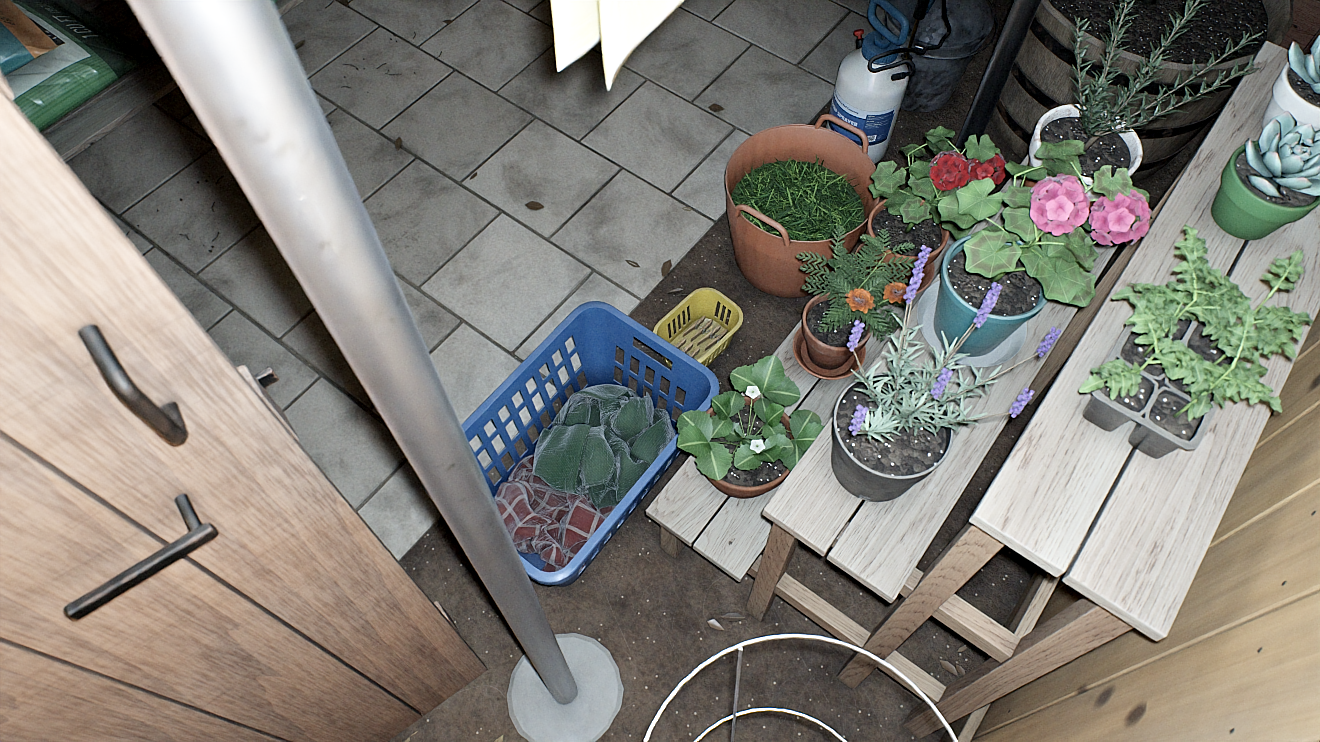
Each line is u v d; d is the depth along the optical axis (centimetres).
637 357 182.1
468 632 170.5
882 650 139.6
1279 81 106.7
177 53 33.8
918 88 232.2
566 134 236.0
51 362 55.2
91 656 80.8
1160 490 87.3
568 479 176.1
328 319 50.5
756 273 203.6
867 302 142.5
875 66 206.9
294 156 39.4
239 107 36.2
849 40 254.7
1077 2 207.5
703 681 166.3
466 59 249.6
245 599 90.8
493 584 95.7
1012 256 105.8
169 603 82.5
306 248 44.2
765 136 201.3
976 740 143.6
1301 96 105.1
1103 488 87.4
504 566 92.0
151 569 69.1
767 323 206.3
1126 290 86.4
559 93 243.1
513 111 239.7
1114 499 86.8
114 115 207.8
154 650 86.7
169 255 215.2
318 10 259.5
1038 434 90.3
